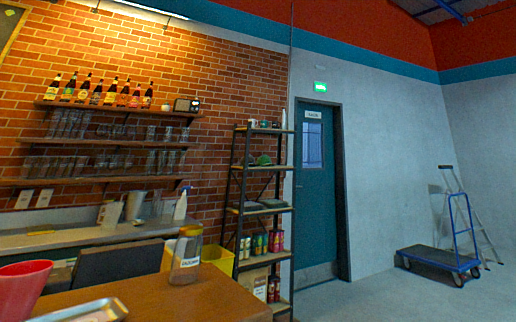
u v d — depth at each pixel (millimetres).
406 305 2935
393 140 4875
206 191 2864
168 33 3225
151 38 3093
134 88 2819
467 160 5691
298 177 3706
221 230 2816
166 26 3182
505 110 5448
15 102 2278
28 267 682
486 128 5603
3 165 2116
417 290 3259
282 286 2962
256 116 3500
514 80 5483
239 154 3202
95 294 741
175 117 2945
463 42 6474
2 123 2192
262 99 3638
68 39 2642
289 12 4506
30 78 2385
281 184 3370
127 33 2966
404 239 4202
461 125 5975
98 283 857
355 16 5552
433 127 5763
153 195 2593
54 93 2344
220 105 3279
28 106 2315
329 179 3983
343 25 5219
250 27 3942
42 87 2409
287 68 4068
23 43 2440
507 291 3268
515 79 5475
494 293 3217
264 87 3722
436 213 4847
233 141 3182
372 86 5073
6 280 601
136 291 760
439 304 2965
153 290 767
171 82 3049
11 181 1951
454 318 2717
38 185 2185
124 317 615
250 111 3477
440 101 6312
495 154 5359
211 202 2855
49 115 2370
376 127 4738
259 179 3234
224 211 2878
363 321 2646
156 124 2818
